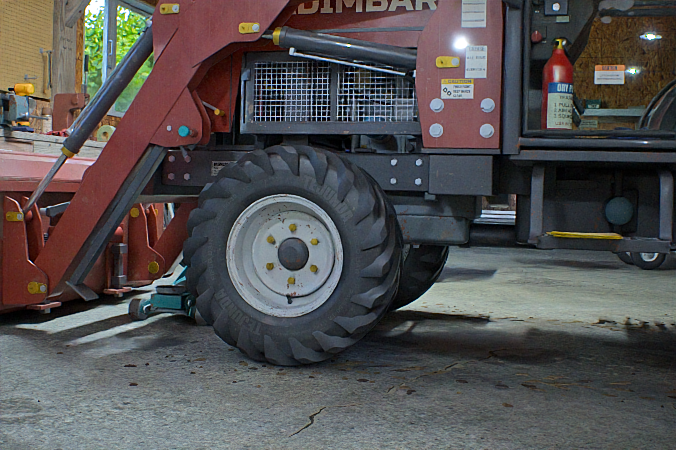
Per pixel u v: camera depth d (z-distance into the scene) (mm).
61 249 2552
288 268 2241
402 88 2392
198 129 2413
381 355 2379
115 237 3154
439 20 2186
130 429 1568
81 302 3281
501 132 2246
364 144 2597
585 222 2384
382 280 2103
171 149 2785
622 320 3196
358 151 2532
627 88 8058
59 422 1596
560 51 2074
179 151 2698
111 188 2496
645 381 2109
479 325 2987
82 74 5848
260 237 2266
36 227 2663
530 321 3115
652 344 2666
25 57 5164
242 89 2524
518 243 2563
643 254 5624
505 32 2014
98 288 3260
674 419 1739
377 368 2198
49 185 2804
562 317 3242
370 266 2087
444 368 2224
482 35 2156
